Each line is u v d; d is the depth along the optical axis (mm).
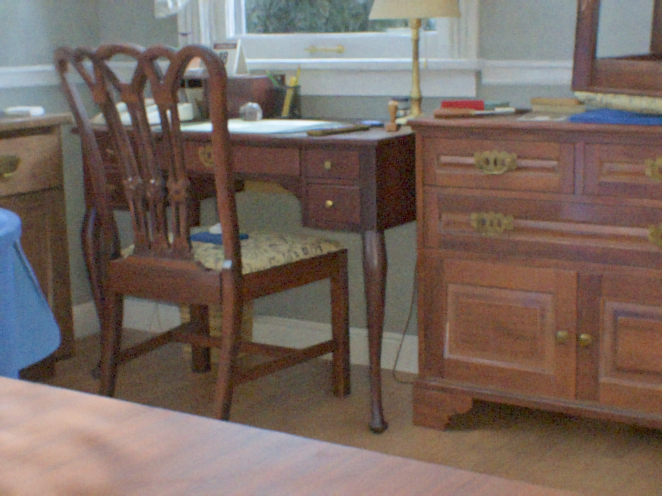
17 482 705
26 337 1748
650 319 2737
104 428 796
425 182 2993
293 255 3142
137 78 2860
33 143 3364
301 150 3065
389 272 3592
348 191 3004
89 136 3088
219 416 2985
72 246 4044
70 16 3951
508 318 2933
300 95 3550
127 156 3015
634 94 2528
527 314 2903
